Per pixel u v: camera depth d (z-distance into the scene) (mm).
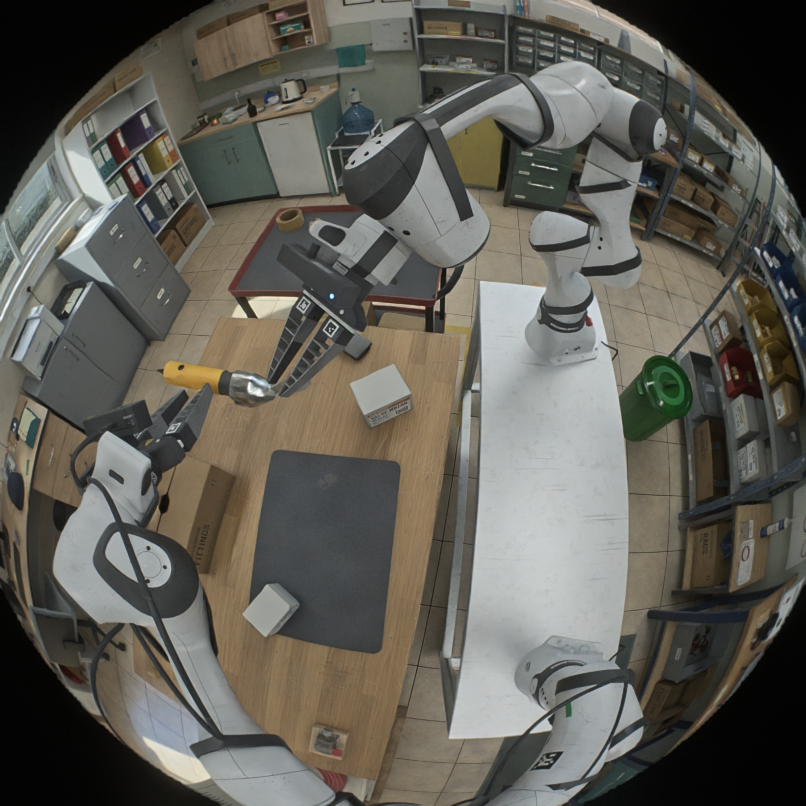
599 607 615
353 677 575
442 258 364
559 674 440
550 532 707
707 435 1265
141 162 1508
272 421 840
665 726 610
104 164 1158
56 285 1340
